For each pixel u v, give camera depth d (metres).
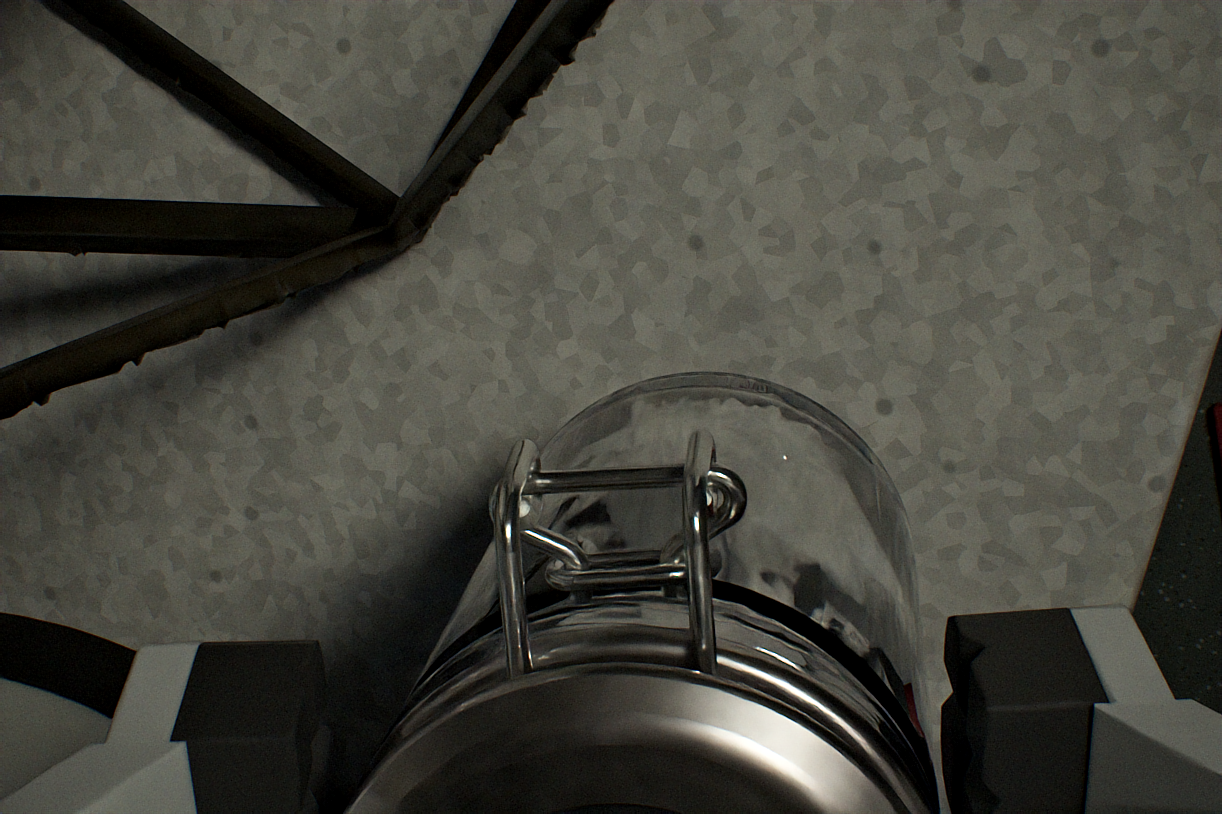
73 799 0.142
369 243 0.266
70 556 0.324
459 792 0.145
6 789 0.296
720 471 0.155
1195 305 0.253
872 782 0.143
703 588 0.146
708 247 0.273
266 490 0.308
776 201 0.269
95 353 0.209
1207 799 0.141
